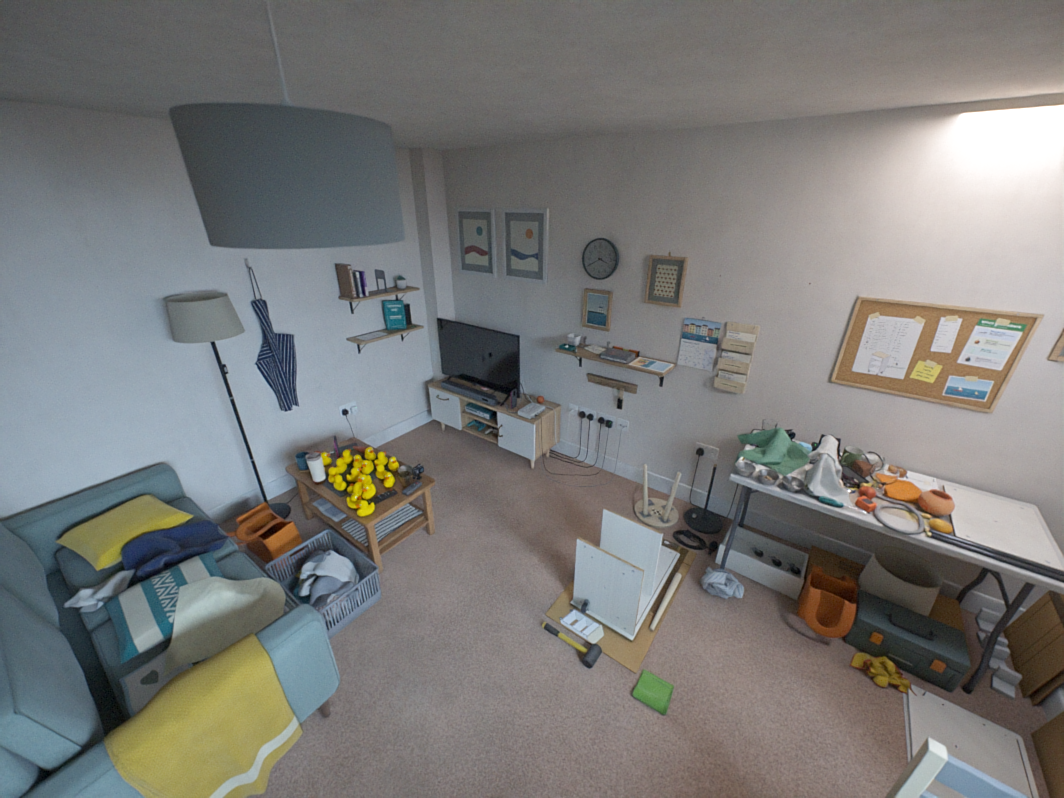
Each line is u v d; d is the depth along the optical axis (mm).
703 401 2759
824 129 1967
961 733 1727
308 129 647
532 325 3390
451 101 1713
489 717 1785
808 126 1996
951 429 2064
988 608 2212
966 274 1854
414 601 2299
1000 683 1906
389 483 2511
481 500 3077
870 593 2138
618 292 2853
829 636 2053
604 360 2823
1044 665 1839
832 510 1922
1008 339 1840
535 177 2928
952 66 1254
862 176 1944
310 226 694
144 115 2054
